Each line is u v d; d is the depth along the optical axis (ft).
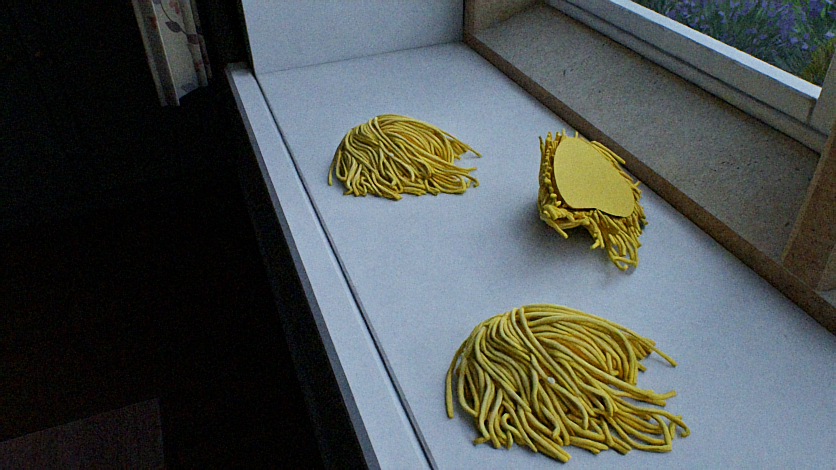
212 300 5.773
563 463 1.212
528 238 1.778
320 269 1.697
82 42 5.900
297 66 2.821
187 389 4.956
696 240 1.748
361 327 1.522
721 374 1.371
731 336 1.459
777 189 1.689
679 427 1.268
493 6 2.823
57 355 5.282
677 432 1.258
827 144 1.369
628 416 1.262
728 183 1.775
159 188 7.089
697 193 1.806
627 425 1.261
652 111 2.081
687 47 2.081
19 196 6.453
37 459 2.703
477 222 1.846
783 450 1.217
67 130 6.264
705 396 1.326
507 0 2.807
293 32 2.731
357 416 1.322
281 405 4.806
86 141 6.415
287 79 2.721
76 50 5.919
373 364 1.426
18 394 4.959
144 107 6.435
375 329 1.513
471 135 2.269
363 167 2.016
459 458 1.228
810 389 1.331
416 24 2.910
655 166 1.939
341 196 1.978
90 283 6.014
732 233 1.687
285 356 5.203
